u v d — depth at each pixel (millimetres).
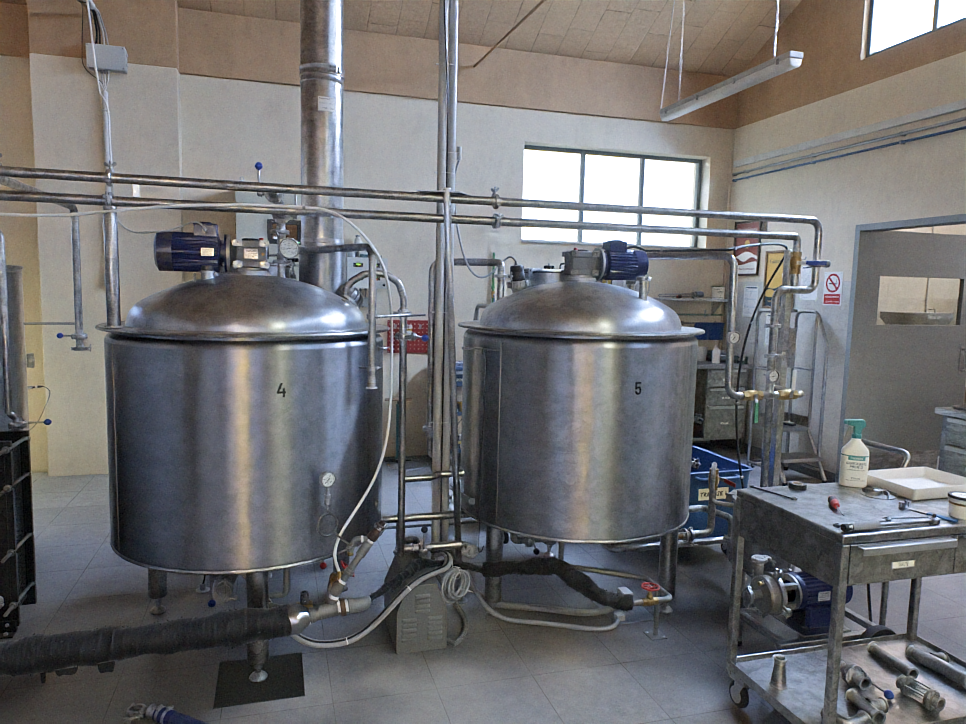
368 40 6061
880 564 2196
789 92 6406
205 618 2573
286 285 2934
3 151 5437
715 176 7183
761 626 3023
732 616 2666
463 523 4580
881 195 5447
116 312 2680
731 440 7256
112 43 5421
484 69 6367
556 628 3295
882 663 2741
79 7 5335
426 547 3336
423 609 3044
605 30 6351
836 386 5896
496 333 3213
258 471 2650
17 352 3627
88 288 5560
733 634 2670
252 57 5820
